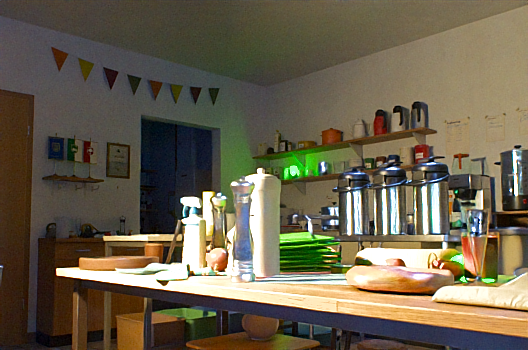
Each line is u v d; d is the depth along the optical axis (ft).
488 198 13.262
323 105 18.138
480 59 14.068
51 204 14.390
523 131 13.142
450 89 14.665
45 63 14.527
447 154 14.627
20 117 13.866
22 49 14.123
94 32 14.913
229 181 18.819
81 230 14.729
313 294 3.259
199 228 5.706
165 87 17.194
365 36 15.263
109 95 15.796
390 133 15.139
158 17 13.909
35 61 14.341
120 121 15.993
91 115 15.359
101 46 15.719
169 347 7.466
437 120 14.910
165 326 7.590
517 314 2.384
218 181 18.641
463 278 4.459
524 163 12.052
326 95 18.060
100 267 5.665
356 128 16.300
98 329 13.794
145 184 26.413
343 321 3.214
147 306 7.242
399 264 4.578
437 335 2.752
